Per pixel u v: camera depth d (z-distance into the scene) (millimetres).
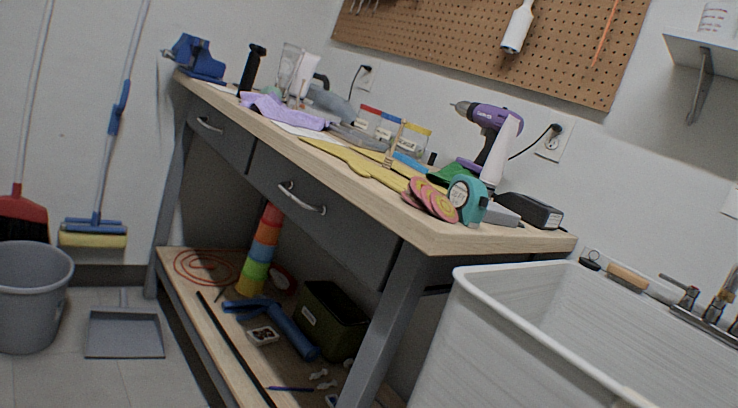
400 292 647
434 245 544
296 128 946
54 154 1251
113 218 1462
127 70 1250
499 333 467
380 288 684
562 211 977
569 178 972
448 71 1265
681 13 809
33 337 1059
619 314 761
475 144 1172
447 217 597
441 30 1270
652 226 827
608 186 904
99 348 1221
